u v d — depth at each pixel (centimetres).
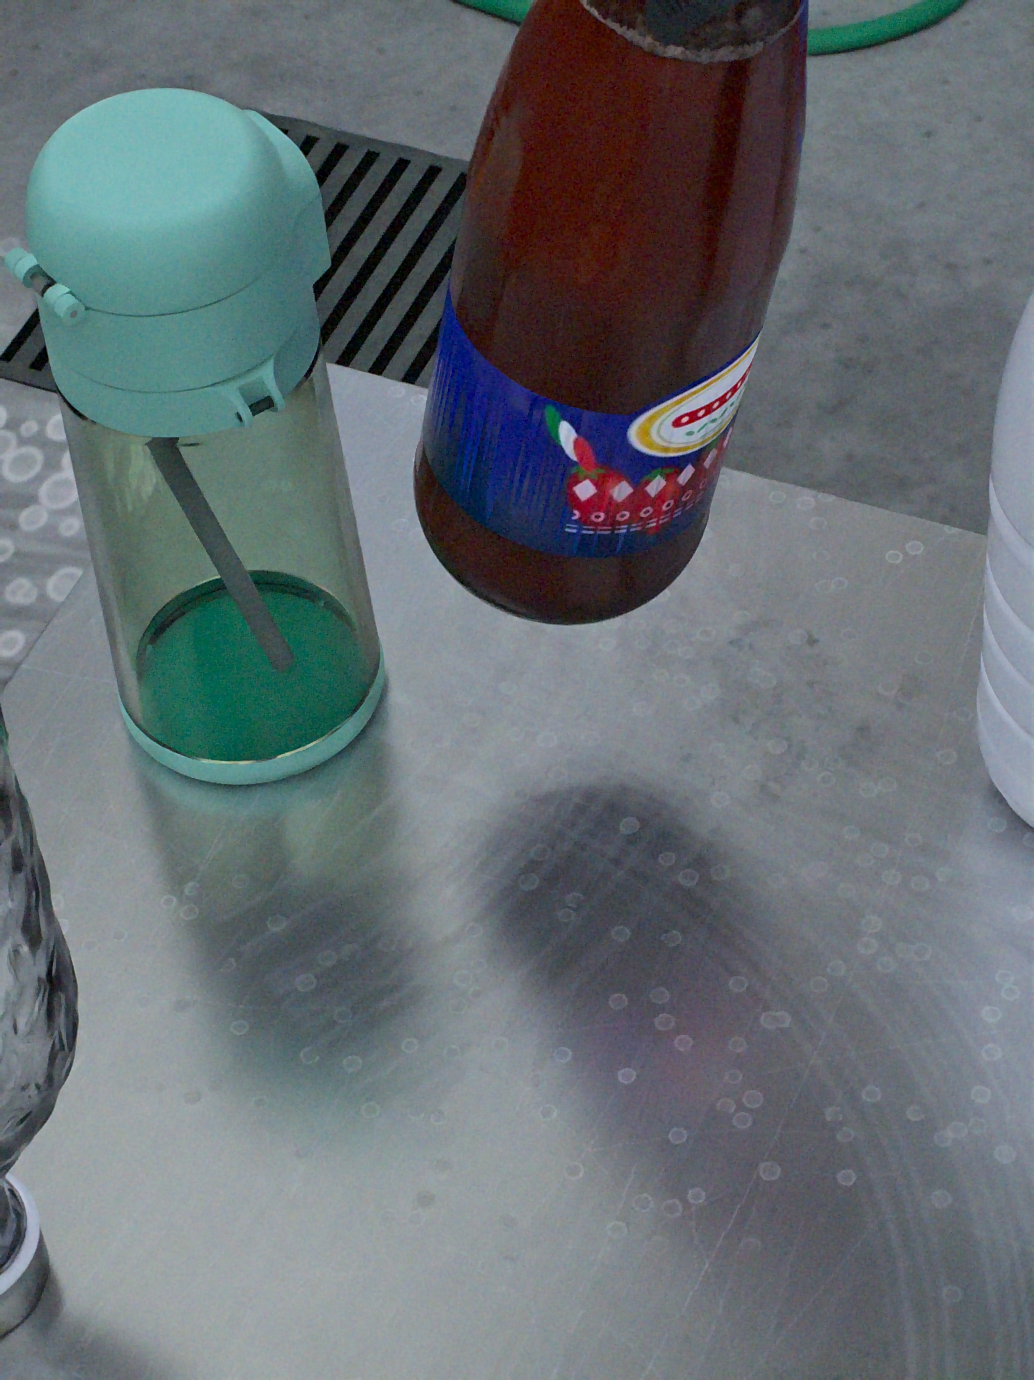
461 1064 86.9
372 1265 83.2
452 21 242.9
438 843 91.8
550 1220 83.7
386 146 233.7
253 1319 82.4
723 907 89.7
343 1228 84.0
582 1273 82.6
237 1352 81.9
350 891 90.9
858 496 209.3
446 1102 86.2
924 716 93.5
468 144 233.8
